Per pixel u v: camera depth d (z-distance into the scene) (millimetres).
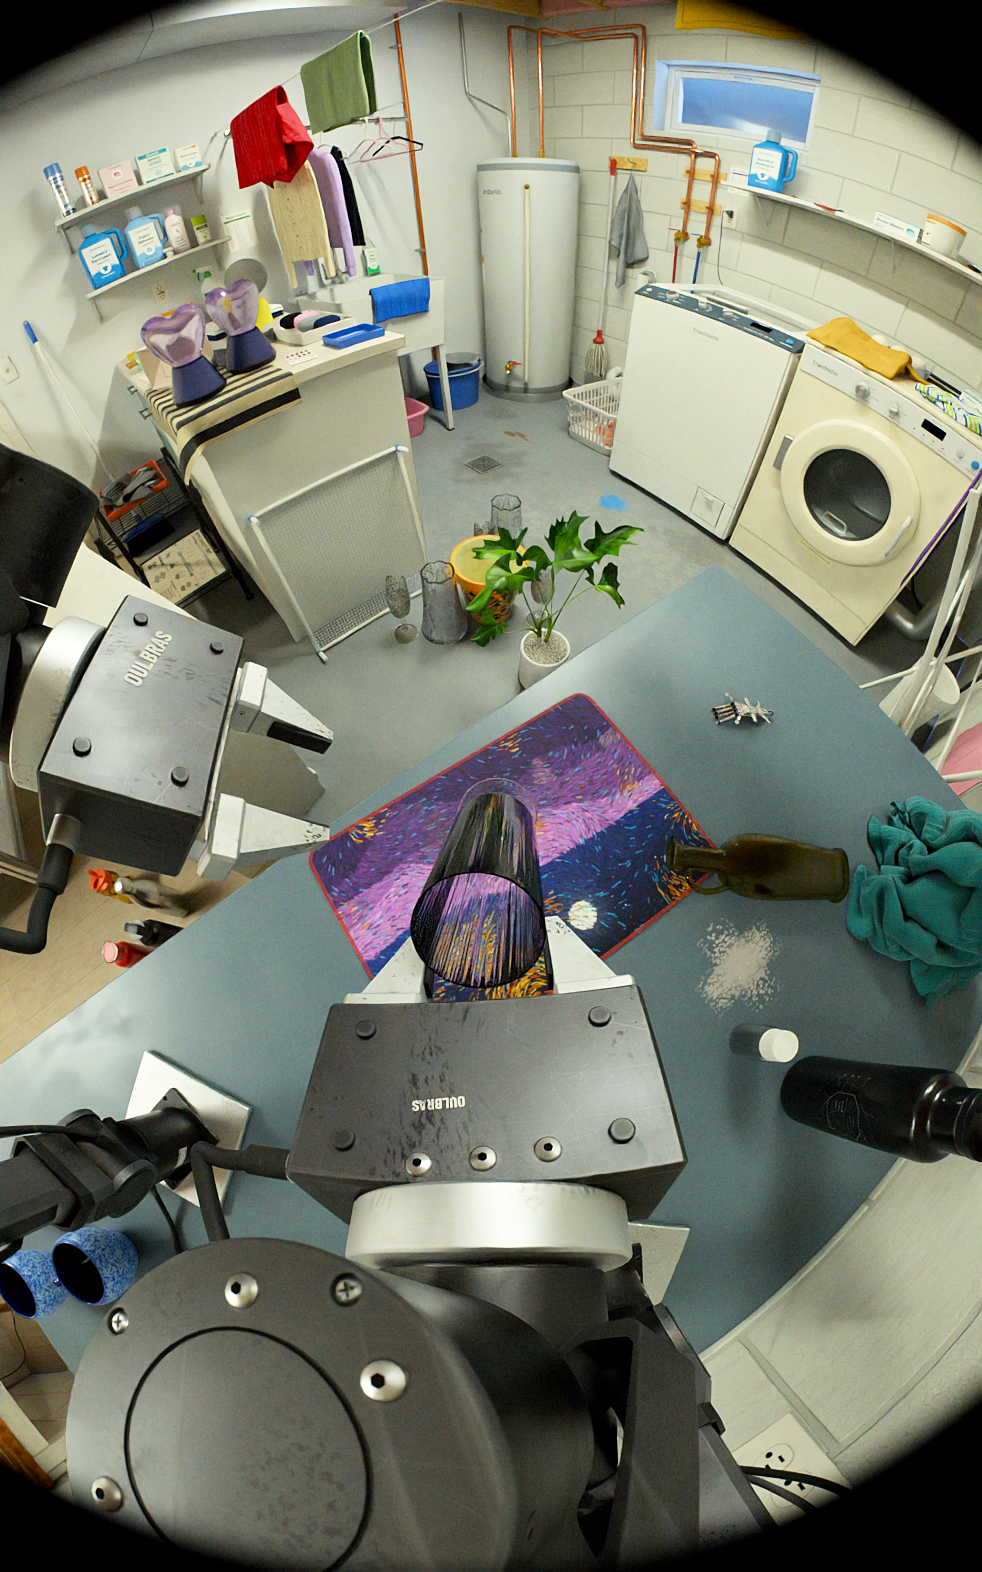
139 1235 329
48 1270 261
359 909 484
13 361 1093
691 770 521
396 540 1535
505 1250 65
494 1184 78
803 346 956
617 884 474
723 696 559
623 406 1679
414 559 1732
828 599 1477
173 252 1095
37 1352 562
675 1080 387
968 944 320
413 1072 114
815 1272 253
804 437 1128
